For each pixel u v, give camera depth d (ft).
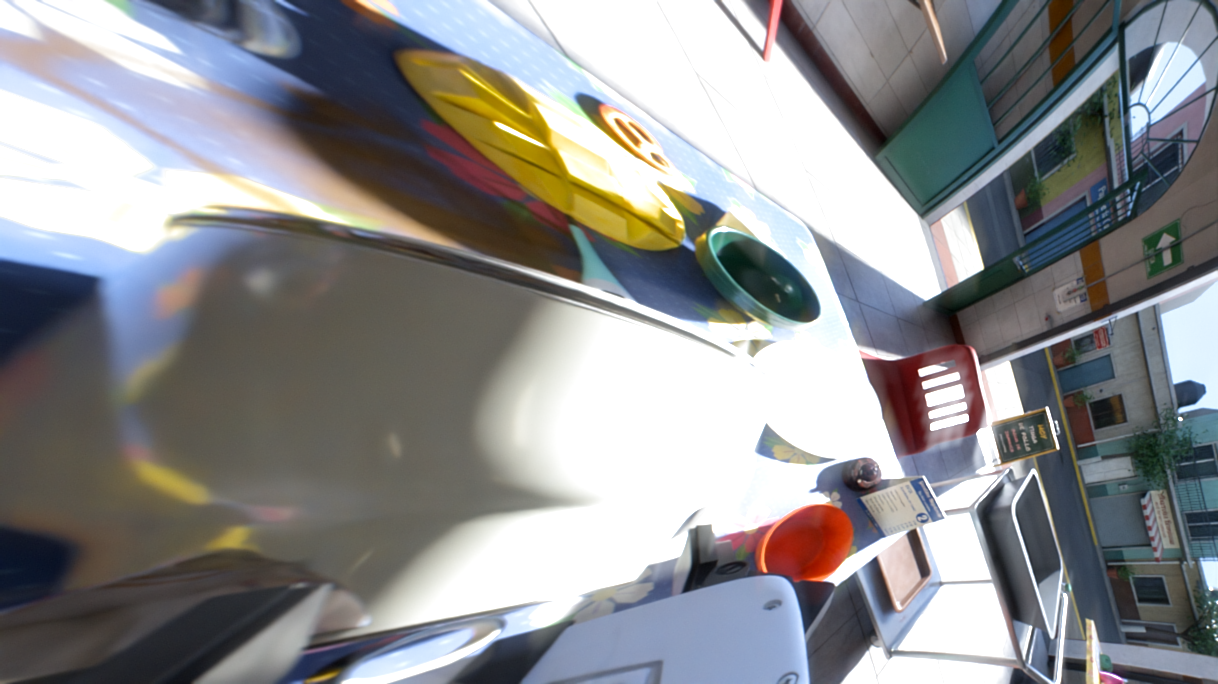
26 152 0.751
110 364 0.561
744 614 0.357
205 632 0.343
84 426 0.545
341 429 0.568
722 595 0.372
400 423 0.581
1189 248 6.504
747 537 1.181
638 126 1.292
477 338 0.625
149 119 0.806
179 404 0.553
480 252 0.947
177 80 0.834
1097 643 7.791
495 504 0.620
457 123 0.993
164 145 0.803
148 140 0.798
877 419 1.874
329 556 0.581
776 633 0.348
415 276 0.628
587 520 0.681
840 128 6.223
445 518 0.608
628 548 0.735
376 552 0.590
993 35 5.866
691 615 0.344
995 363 9.016
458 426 0.596
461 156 0.992
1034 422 8.426
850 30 5.853
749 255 1.355
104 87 0.799
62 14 0.808
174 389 0.556
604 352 0.686
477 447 0.601
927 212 8.543
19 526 0.565
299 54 0.917
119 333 0.572
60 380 0.556
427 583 0.603
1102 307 7.284
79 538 0.571
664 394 0.729
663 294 1.172
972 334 8.696
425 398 0.592
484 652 0.299
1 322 0.705
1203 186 6.274
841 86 6.384
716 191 1.449
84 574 0.569
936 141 6.988
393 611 0.593
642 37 3.716
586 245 1.056
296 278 0.603
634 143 1.277
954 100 6.457
